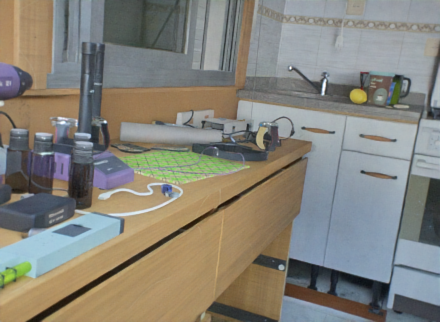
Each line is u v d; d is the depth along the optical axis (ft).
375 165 7.259
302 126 7.547
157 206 2.788
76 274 2.013
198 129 4.725
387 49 8.804
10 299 1.708
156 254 2.654
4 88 2.446
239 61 7.536
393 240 7.313
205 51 7.684
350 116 7.318
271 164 4.434
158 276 2.725
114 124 4.845
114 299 2.340
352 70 9.042
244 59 7.705
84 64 3.364
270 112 7.690
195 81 6.307
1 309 1.678
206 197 3.140
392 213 7.268
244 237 4.090
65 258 1.991
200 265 3.279
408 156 7.094
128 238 2.334
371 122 7.201
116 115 4.850
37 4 3.655
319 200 7.605
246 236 4.137
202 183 3.435
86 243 2.103
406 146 7.086
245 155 4.274
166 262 2.787
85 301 2.125
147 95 5.315
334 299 7.745
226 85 7.329
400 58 8.753
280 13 9.131
